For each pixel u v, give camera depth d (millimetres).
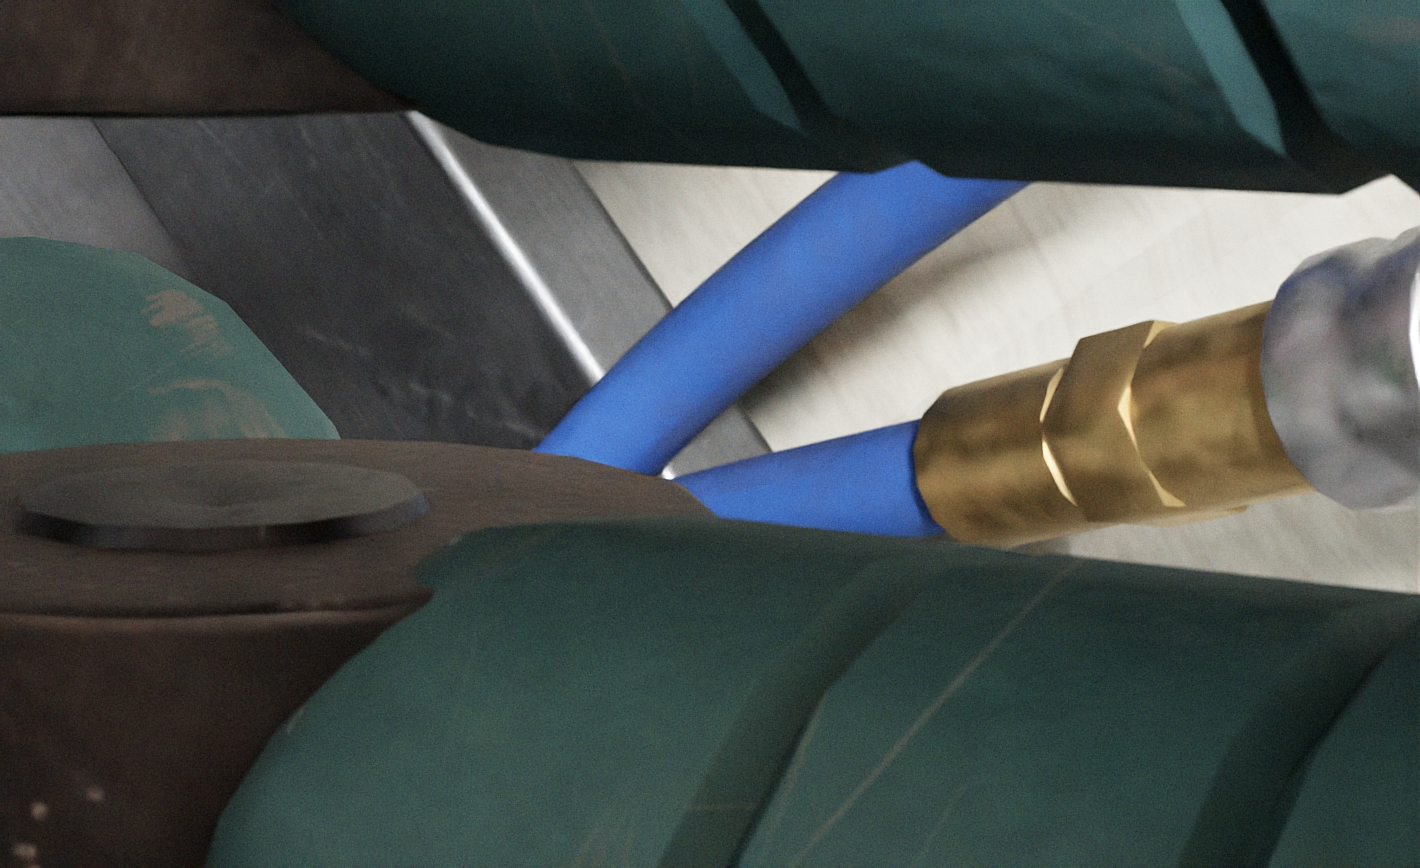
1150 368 420
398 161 541
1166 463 418
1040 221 563
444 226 541
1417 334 380
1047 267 566
